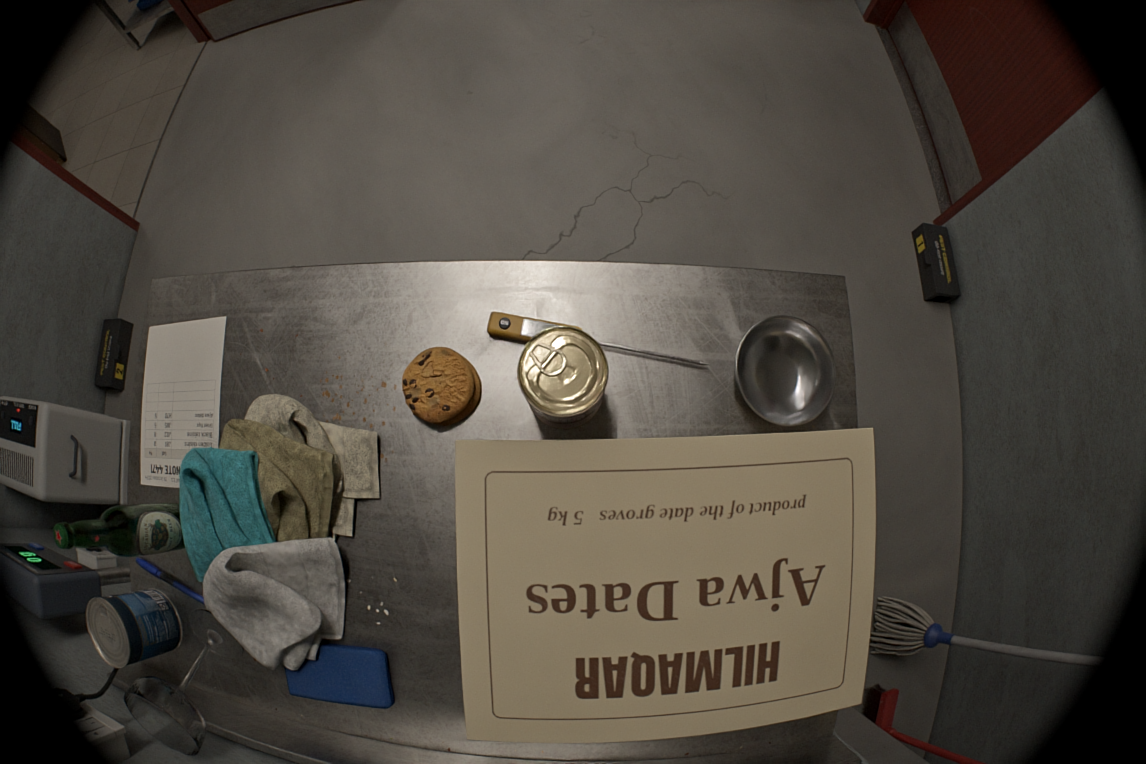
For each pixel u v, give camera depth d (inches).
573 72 63.98
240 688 19.12
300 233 60.03
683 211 59.81
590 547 17.47
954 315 56.48
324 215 60.41
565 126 62.20
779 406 21.35
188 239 60.51
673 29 65.73
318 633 19.19
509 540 17.53
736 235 59.23
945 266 55.26
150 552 16.96
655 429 21.45
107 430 42.78
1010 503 43.32
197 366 22.12
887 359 56.34
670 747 18.79
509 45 65.17
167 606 19.33
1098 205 28.71
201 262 59.73
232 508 18.11
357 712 19.11
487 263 22.83
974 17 43.67
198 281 23.00
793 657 16.52
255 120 64.04
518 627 16.95
